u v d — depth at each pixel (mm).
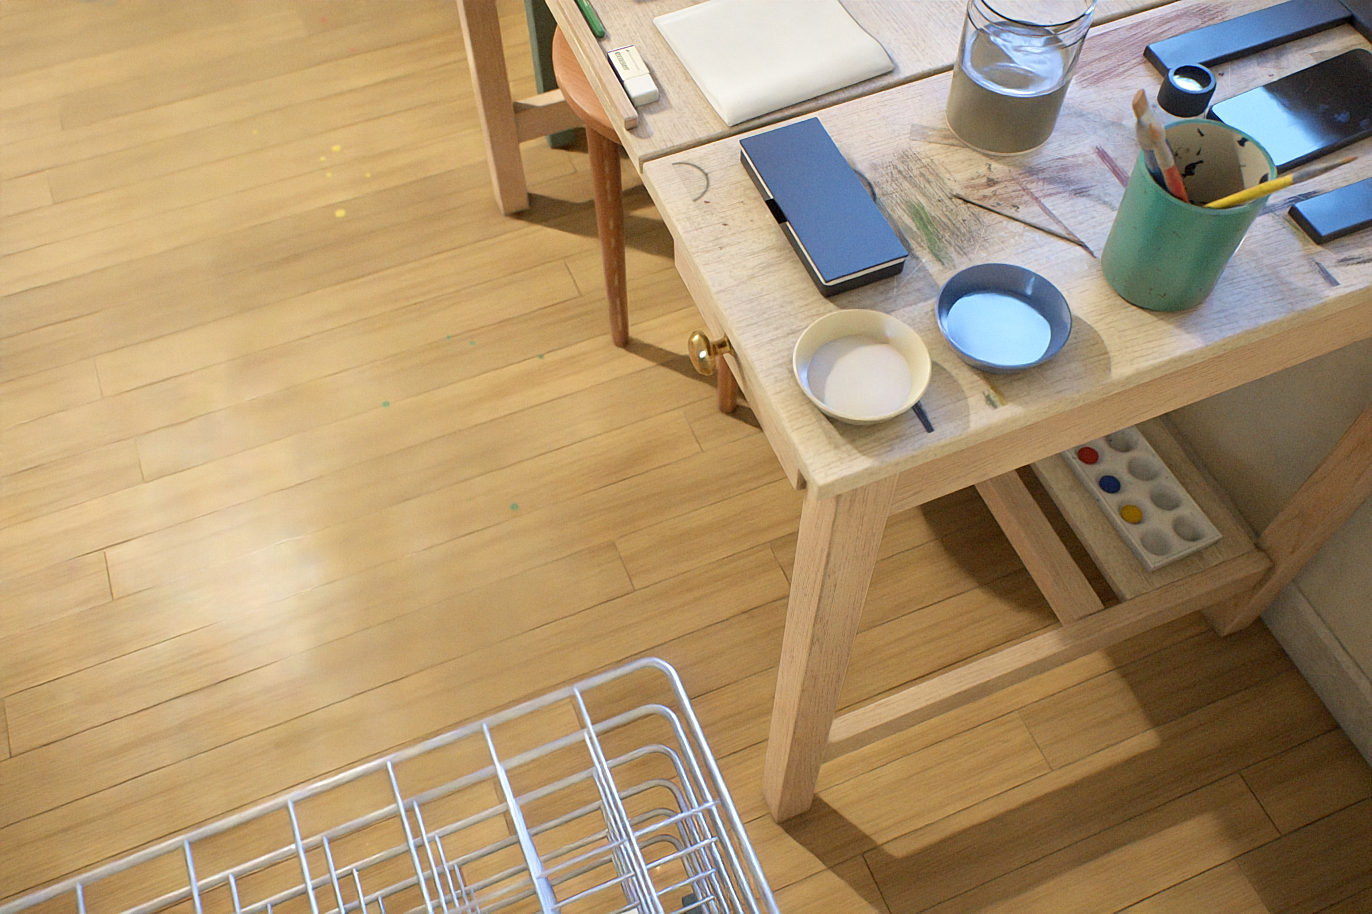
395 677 1555
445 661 1567
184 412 1773
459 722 1524
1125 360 822
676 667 1561
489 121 1807
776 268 867
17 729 1523
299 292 1891
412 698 1541
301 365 1817
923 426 795
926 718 1375
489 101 1778
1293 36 983
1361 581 1409
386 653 1573
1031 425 851
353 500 1694
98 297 1887
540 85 1953
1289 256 870
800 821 1457
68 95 2125
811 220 863
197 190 2005
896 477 814
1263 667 1559
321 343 1839
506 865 1432
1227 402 1526
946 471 857
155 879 1426
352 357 1825
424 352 1829
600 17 1010
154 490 1704
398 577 1631
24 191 2004
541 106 1836
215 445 1743
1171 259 798
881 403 799
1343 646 1475
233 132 2076
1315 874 1425
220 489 1704
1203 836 1447
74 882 648
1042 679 1551
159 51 2184
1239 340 840
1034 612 1600
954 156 924
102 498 1697
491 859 1435
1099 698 1537
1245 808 1465
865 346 823
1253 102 938
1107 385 815
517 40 2199
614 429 1756
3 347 1836
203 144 2061
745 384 911
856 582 937
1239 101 938
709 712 1529
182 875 1428
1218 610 1561
